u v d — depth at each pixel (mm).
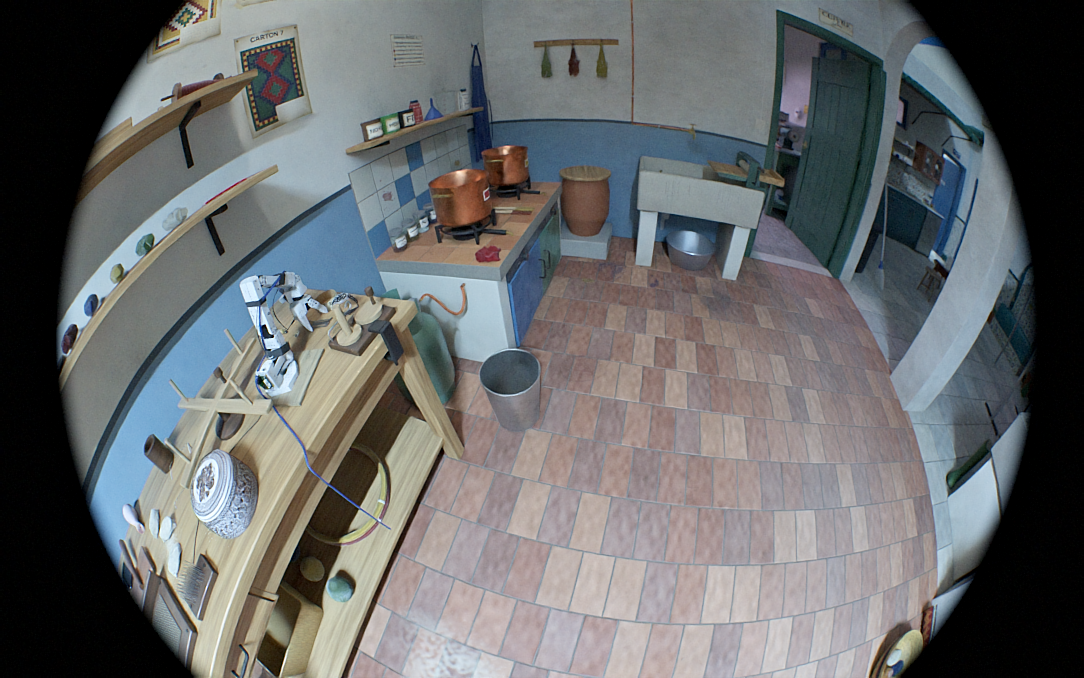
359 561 817
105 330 243
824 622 574
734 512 1056
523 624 823
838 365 1537
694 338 1799
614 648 735
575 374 1658
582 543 1049
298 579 712
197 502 303
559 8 1558
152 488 332
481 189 1340
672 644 713
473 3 1510
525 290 1696
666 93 1843
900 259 2700
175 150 369
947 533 481
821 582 717
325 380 652
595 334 1865
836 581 689
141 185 287
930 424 1034
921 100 1582
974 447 701
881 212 3022
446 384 1482
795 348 1679
